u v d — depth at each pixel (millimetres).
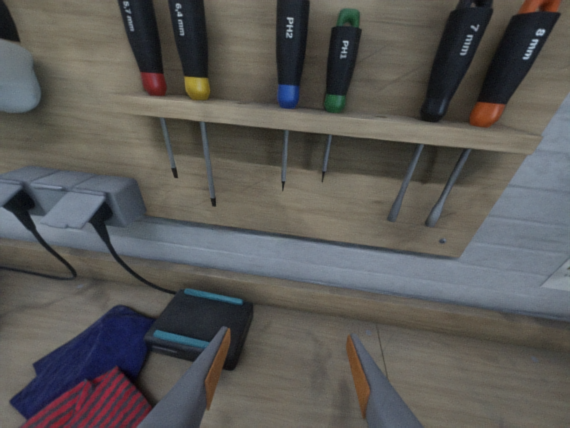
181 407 73
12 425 302
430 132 216
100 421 286
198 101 240
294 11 194
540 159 286
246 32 237
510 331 430
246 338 423
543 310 425
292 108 244
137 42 222
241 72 258
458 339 452
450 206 313
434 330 457
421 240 349
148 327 396
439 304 437
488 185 291
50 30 259
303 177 318
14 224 486
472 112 230
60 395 302
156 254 479
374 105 259
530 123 249
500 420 345
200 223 417
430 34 220
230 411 331
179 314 402
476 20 183
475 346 442
